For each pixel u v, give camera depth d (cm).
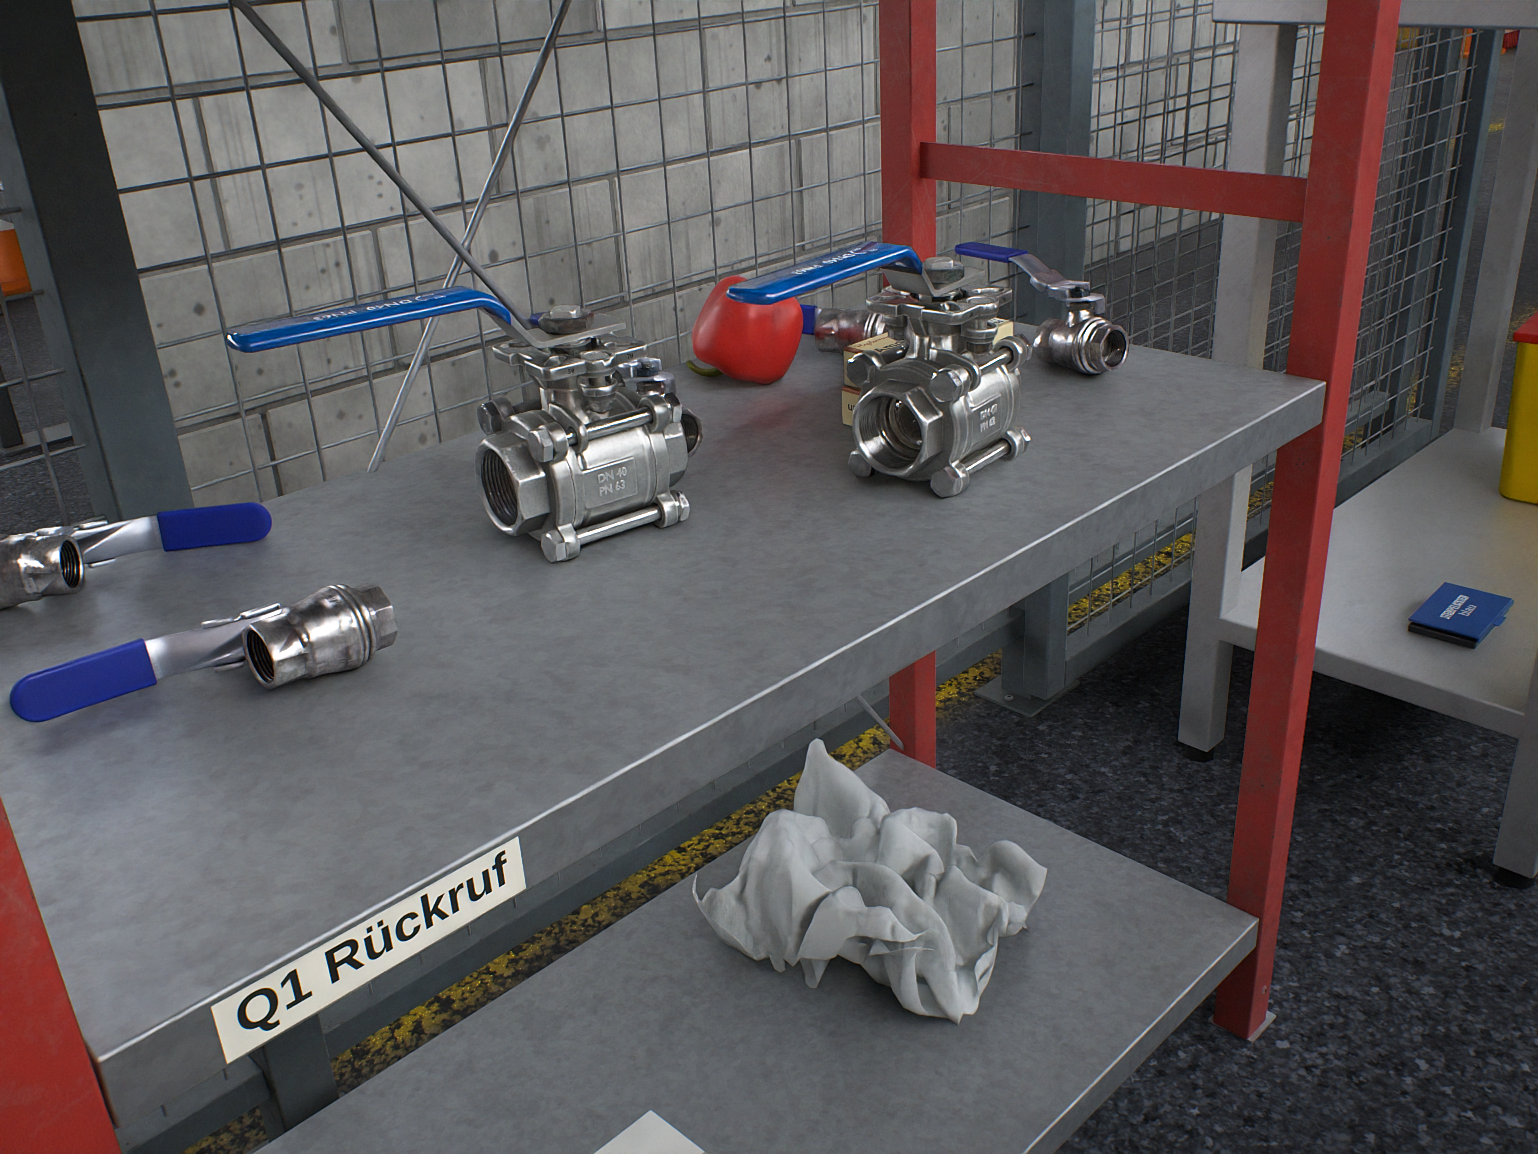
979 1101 105.2
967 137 333.6
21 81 80.8
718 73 274.8
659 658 69.2
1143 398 99.8
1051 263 152.6
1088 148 149.0
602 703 65.6
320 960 51.8
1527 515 178.8
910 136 120.2
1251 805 118.8
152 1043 47.8
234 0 79.1
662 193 273.1
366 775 61.1
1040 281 105.2
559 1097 107.7
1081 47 143.2
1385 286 237.3
